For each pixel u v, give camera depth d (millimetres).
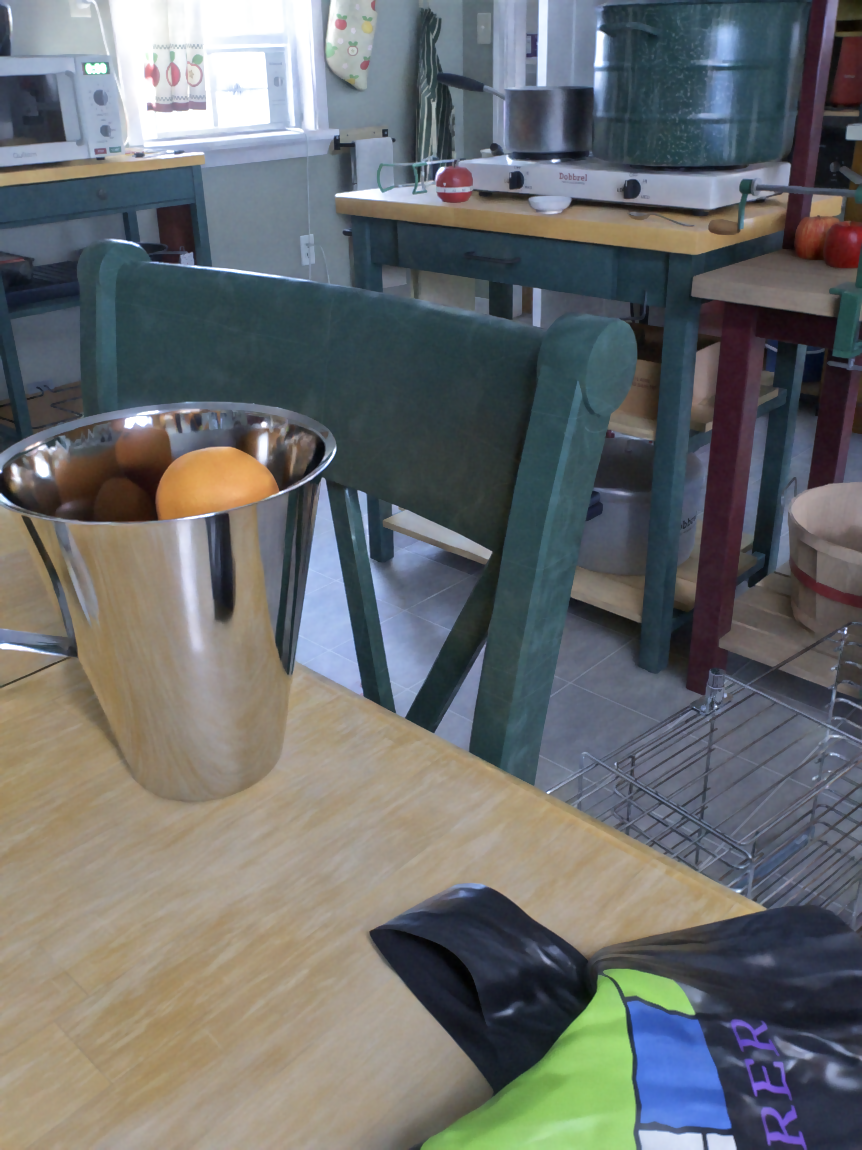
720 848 1636
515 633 616
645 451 2248
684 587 2164
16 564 857
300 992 461
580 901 506
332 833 554
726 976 439
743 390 1739
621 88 1777
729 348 1731
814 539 1840
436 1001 453
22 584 825
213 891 518
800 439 3299
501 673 629
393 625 2292
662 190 1814
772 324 1676
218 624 506
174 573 480
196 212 3237
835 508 2069
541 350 571
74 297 3065
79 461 583
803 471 3054
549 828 554
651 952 444
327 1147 396
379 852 540
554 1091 345
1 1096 418
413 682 2084
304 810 572
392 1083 420
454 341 646
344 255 4330
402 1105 411
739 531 1882
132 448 602
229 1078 423
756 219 1802
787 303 1561
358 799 579
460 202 2046
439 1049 433
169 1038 441
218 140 3665
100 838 555
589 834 549
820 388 3272
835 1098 386
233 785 576
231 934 492
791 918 488
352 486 734
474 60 4466
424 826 558
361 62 3971
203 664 517
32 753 624
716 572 1898
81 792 590
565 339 563
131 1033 444
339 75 3994
